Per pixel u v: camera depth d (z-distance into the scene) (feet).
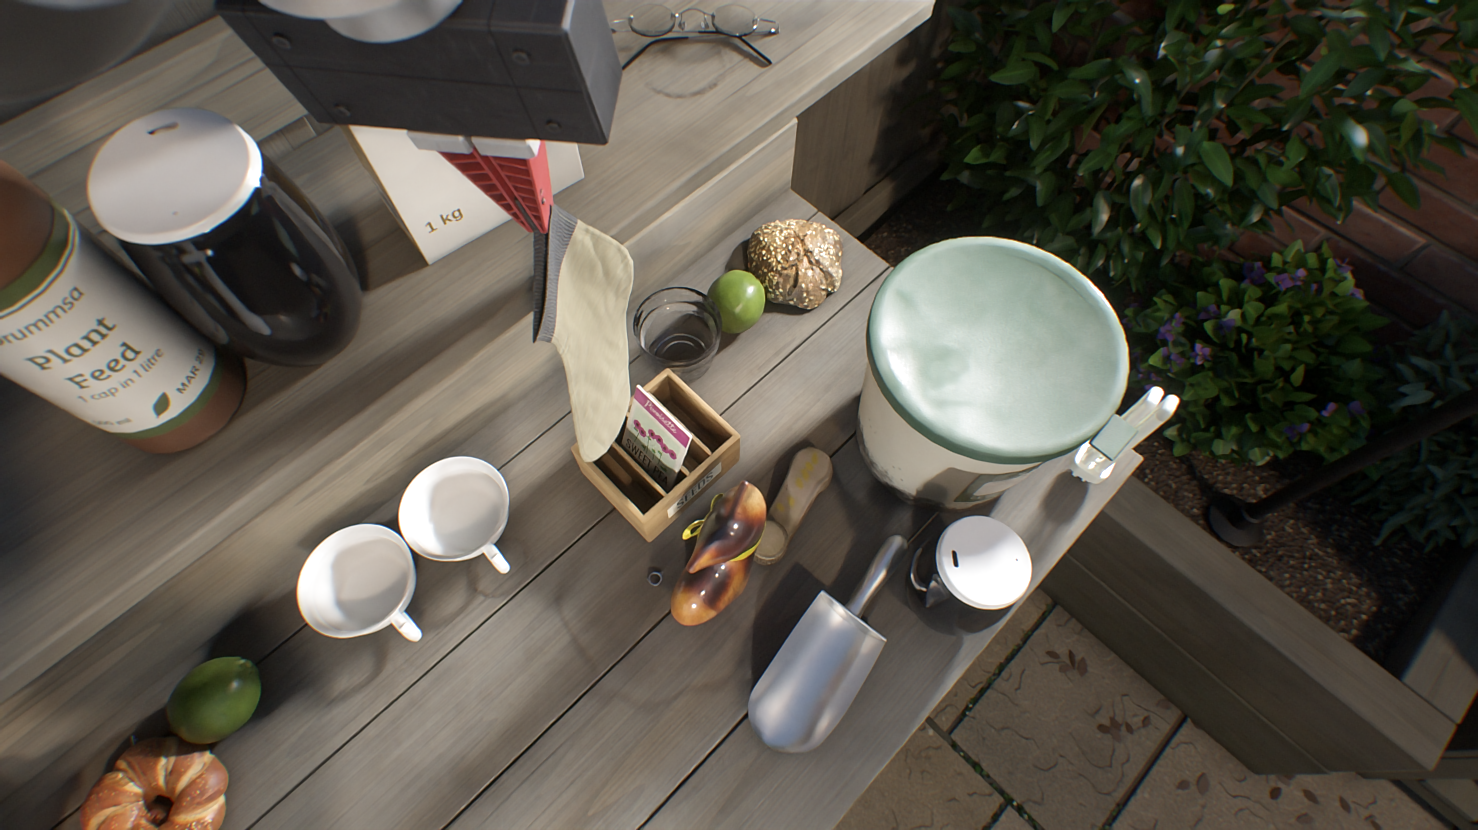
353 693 2.200
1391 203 4.020
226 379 1.392
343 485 2.230
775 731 2.150
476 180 1.238
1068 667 4.918
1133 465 2.521
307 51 0.937
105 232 1.701
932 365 1.986
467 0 0.862
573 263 1.589
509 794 2.084
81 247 1.082
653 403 2.233
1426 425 2.987
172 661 2.198
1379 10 2.405
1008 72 3.128
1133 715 4.793
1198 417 3.945
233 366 1.426
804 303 2.758
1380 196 4.036
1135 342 4.212
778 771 2.111
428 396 2.242
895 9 1.956
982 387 1.957
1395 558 4.084
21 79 0.465
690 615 2.087
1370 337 4.069
